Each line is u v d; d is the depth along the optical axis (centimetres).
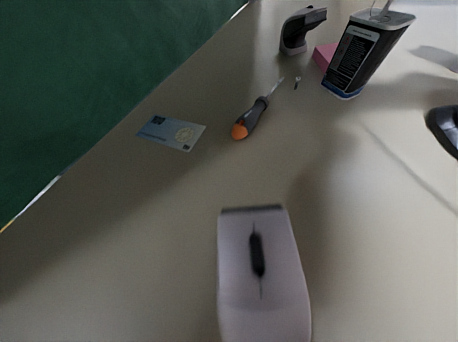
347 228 16.2
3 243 20.8
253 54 40.6
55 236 20.3
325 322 12.7
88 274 17.2
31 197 24.0
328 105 26.4
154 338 13.7
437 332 11.7
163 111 32.3
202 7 44.5
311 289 14.0
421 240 14.8
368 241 15.3
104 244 18.8
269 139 24.2
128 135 29.6
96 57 26.2
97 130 29.3
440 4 41.2
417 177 18.0
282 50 38.6
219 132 26.6
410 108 23.6
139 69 33.6
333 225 16.5
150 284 15.9
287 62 36.0
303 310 8.4
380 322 12.3
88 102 26.8
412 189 17.3
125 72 31.1
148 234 18.7
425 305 12.5
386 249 14.8
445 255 13.9
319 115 25.5
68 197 23.5
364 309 12.8
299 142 23.0
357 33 20.5
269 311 8.1
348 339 12.1
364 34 19.8
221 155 23.8
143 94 36.1
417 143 20.3
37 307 16.2
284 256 9.0
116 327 14.4
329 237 15.9
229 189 20.5
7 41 18.0
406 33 35.6
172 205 20.4
